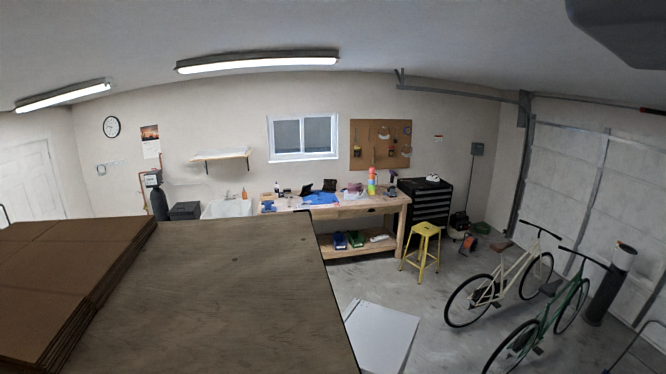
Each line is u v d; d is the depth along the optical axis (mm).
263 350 230
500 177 3953
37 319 155
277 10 840
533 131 3091
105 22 557
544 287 1411
